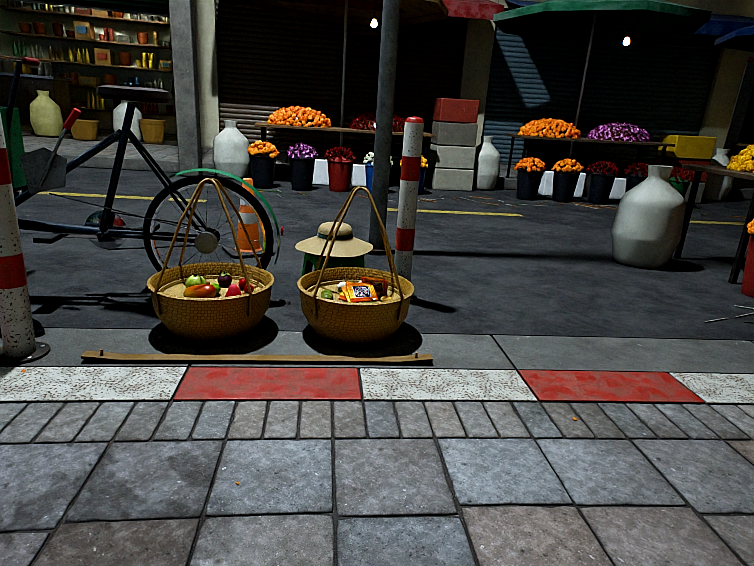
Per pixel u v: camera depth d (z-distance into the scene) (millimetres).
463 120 6336
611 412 1763
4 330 1817
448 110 6273
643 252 3494
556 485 1394
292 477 1357
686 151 6486
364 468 1407
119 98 2199
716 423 1746
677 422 1734
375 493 1319
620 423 1703
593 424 1686
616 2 5505
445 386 1847
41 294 2437
